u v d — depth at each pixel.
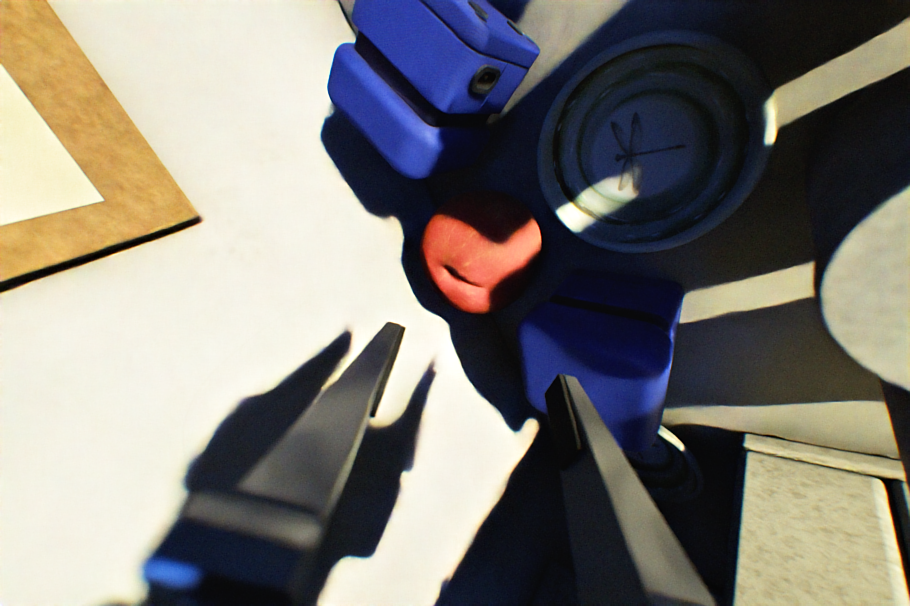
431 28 0.129
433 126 0.155
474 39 0.124
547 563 0.333
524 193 0.218
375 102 0.154
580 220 0.184
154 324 0.156
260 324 0.185
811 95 0.120
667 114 0.143
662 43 0.122
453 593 0.254
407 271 0.254
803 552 0.142
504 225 0.180
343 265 0.220
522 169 0.210
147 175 0.150
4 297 0.128
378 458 0.224
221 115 0.182
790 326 0.161
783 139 0.130
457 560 0.259
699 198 0.148
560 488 0.360
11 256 0.123
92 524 0.137
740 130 0.127
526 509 0.319
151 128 0.162
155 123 0.163
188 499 0.052
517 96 0.188
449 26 0.125
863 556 0.133
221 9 0.187
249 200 0.187
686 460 0.231
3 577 0.122
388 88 0.154
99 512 0.139
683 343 0.201
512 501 0.307
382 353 0.102
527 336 0.175
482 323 0.304
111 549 0.140
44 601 0.127
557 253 0.226
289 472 0.063
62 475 0.133
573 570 0.362
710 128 0.136
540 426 0.347
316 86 0.220
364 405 0.082
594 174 0.175
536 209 0.218
